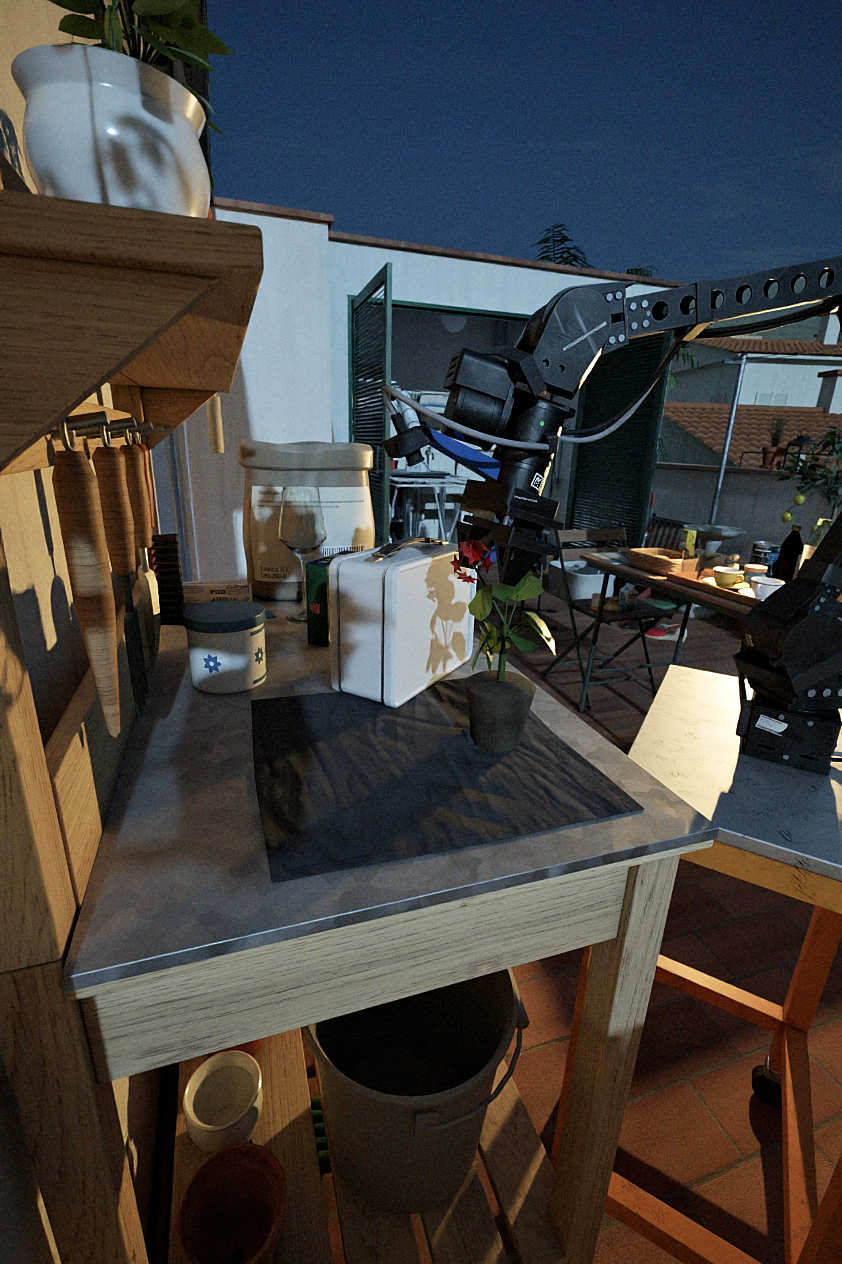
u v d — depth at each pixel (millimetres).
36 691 531
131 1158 748
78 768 410
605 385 4486
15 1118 417
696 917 1490
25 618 517
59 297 260
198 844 453
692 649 3498
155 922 379
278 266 3155
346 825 479
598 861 456
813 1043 1180
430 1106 606
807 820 572
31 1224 430
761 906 1533
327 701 705
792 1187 778
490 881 425
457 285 4213
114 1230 434
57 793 362
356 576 657
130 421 497
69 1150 397
